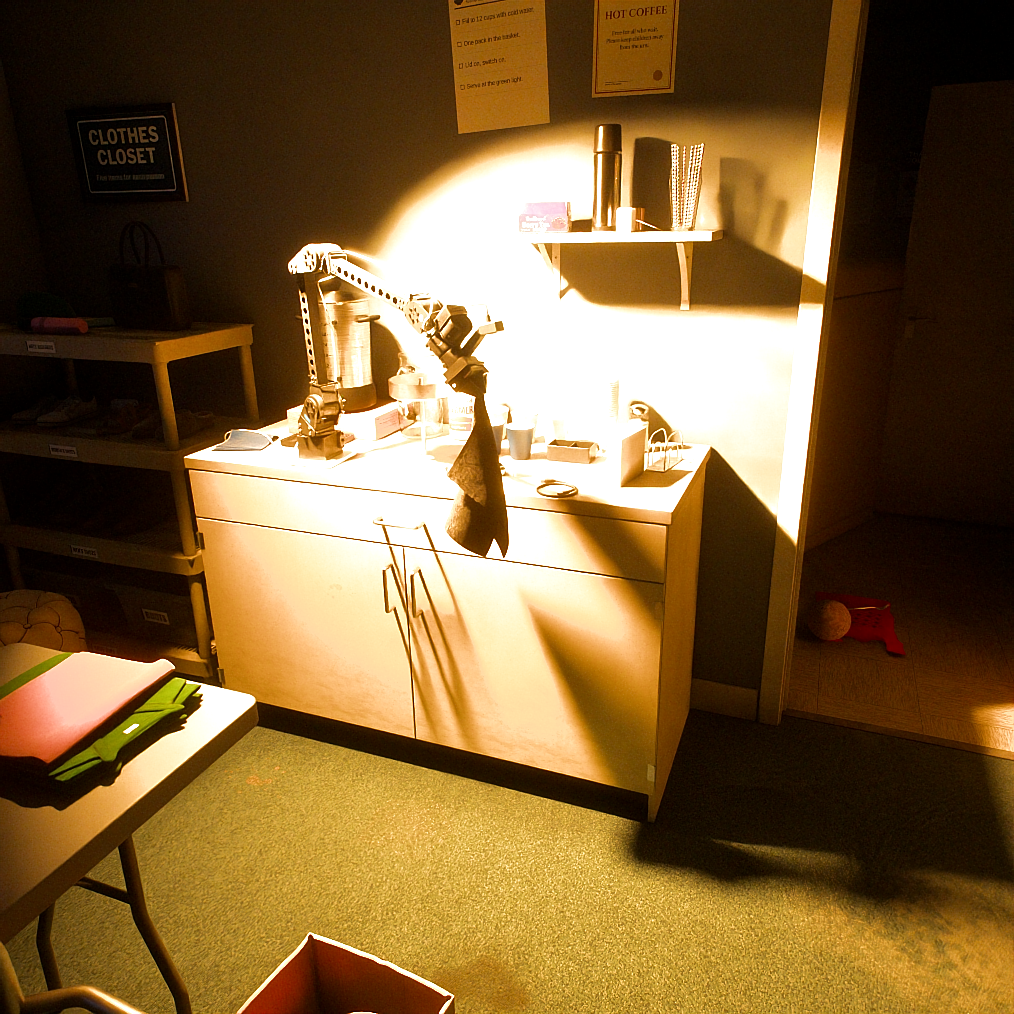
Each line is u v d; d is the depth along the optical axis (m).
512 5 2.193
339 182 2.544
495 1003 1.681
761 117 2.057
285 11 2.435
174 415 2.526
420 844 2.104
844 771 2.350
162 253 2.641
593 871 2.008
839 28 1.928
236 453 2.372
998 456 4.009
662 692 2.057
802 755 2.420
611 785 2.151
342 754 2.463
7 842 1.114
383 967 1.501
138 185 2.814
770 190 2.101
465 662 2.203
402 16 2.311
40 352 2.579
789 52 1.992
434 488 2.062
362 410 2.542
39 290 3.093
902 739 2.487
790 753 2.430
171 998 1.711
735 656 2.552
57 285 3.114
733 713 2.604
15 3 2.780
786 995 1.689
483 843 2.103
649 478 2.075
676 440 2.402
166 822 2.204
